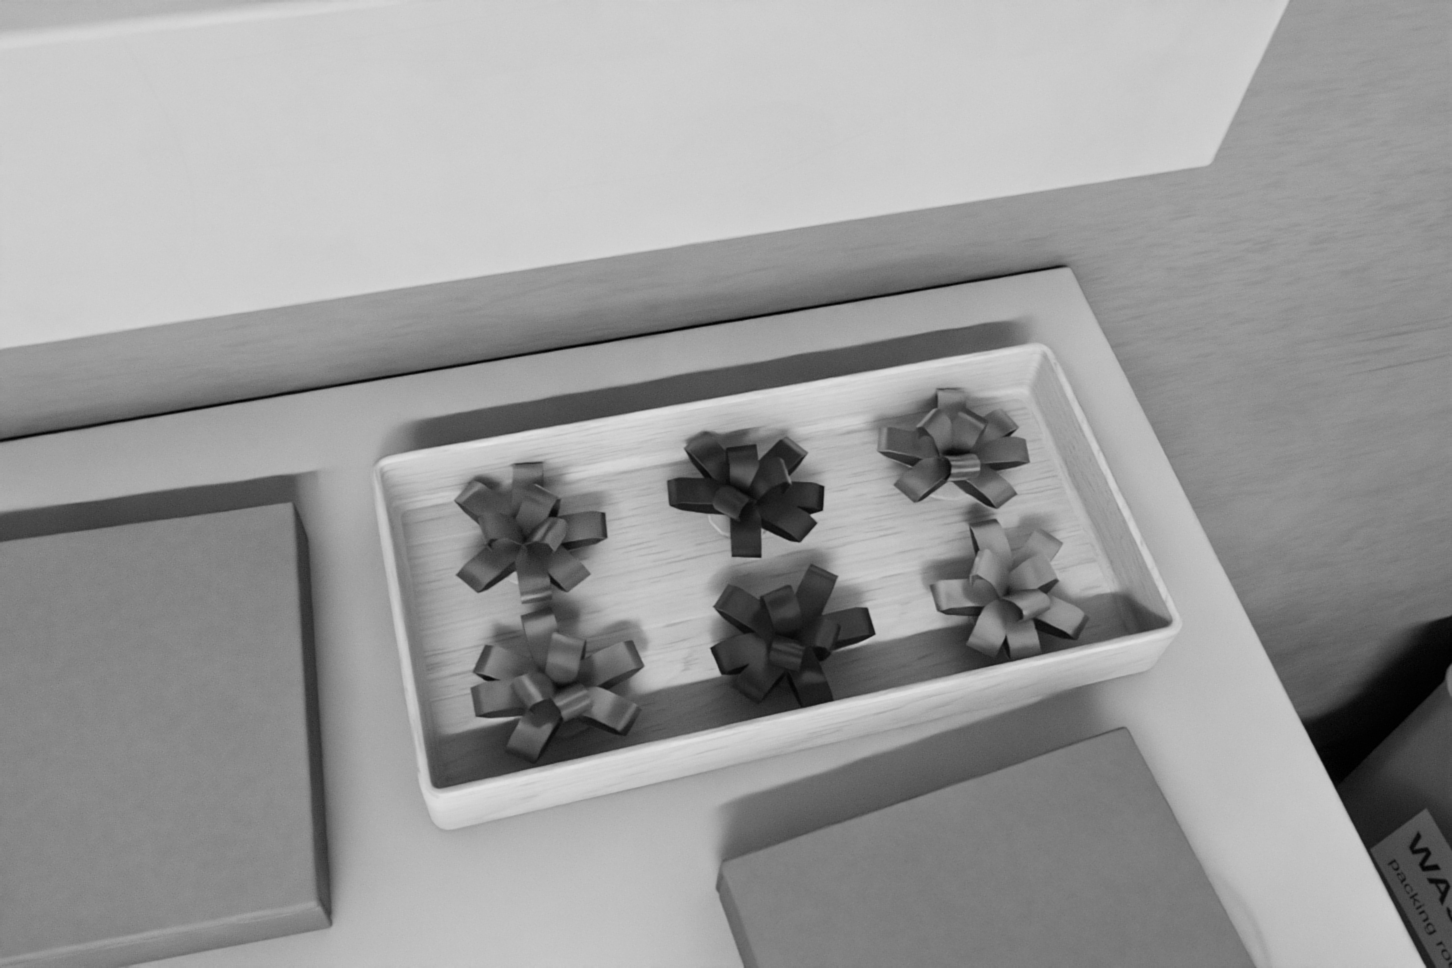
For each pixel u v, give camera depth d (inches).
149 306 14.91
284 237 14.60
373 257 15.18
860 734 17.39
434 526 18.55
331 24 12.60
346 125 13.59
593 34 13.46
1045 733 17.77
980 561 17.87
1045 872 15.83
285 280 15.12
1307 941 16.59
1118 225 21.82
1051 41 15.14
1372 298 25.75
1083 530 19.24
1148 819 16.25
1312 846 17.22
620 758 15.97
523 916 16.08
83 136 12.90
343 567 18.30
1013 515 19.30
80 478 18.73
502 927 16.00
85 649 16.42
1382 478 32.84
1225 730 17.97
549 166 14.74
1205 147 17.36
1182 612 18.85
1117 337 24.56
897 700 16.74
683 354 20.57
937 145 16.05
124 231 13.97
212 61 12.60
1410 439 31.41
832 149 15.65
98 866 15.11
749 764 17.26
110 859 15.15
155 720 16.02
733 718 17.40
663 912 16.22
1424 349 27.97
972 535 18.57
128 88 12.60
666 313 20.70
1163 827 16.21
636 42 13.67
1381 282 25.35
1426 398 29.87
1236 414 28.18
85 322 14.86
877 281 21.40
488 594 18.07
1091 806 16.29
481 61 13.38
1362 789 44.65
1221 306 24.60
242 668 16.44
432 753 16.82
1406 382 28.98
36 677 16.20
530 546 18.00
